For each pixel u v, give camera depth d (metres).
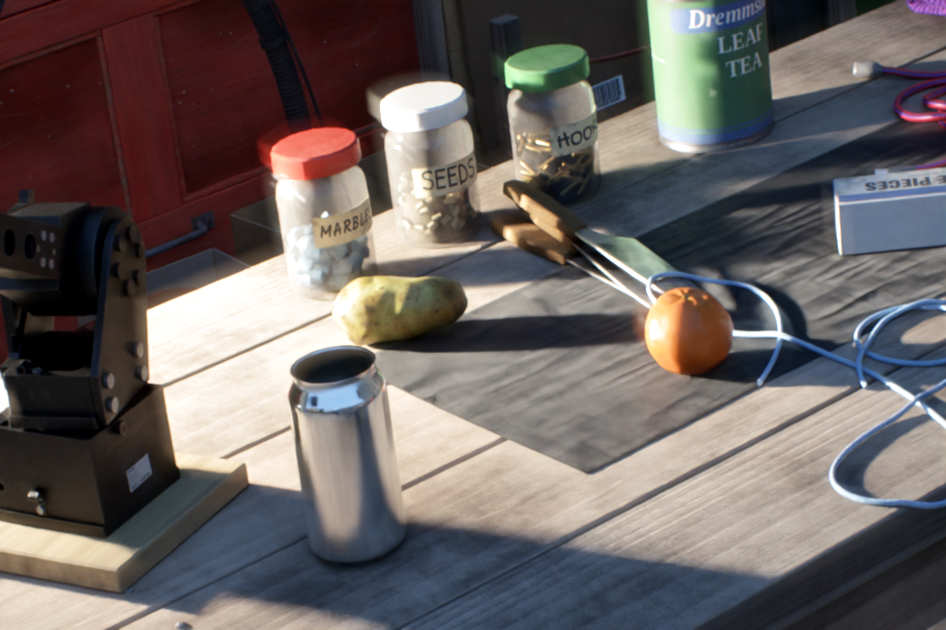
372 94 4.530
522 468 1.728
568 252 2.043
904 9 2.515
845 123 2.246
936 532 1.624
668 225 2.087
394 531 1.632
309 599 1.606
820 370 1.798
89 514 1.685
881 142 2.187
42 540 1.695
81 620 1.626
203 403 1.905
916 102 2.268
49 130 4.151
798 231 2.034
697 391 1.795
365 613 1.580
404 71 4.561
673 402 1.784
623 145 2.280
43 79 4.122
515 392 1.838
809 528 1.594
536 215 2.074
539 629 1.530
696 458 1.703
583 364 1.865
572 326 1.930
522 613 1.551
